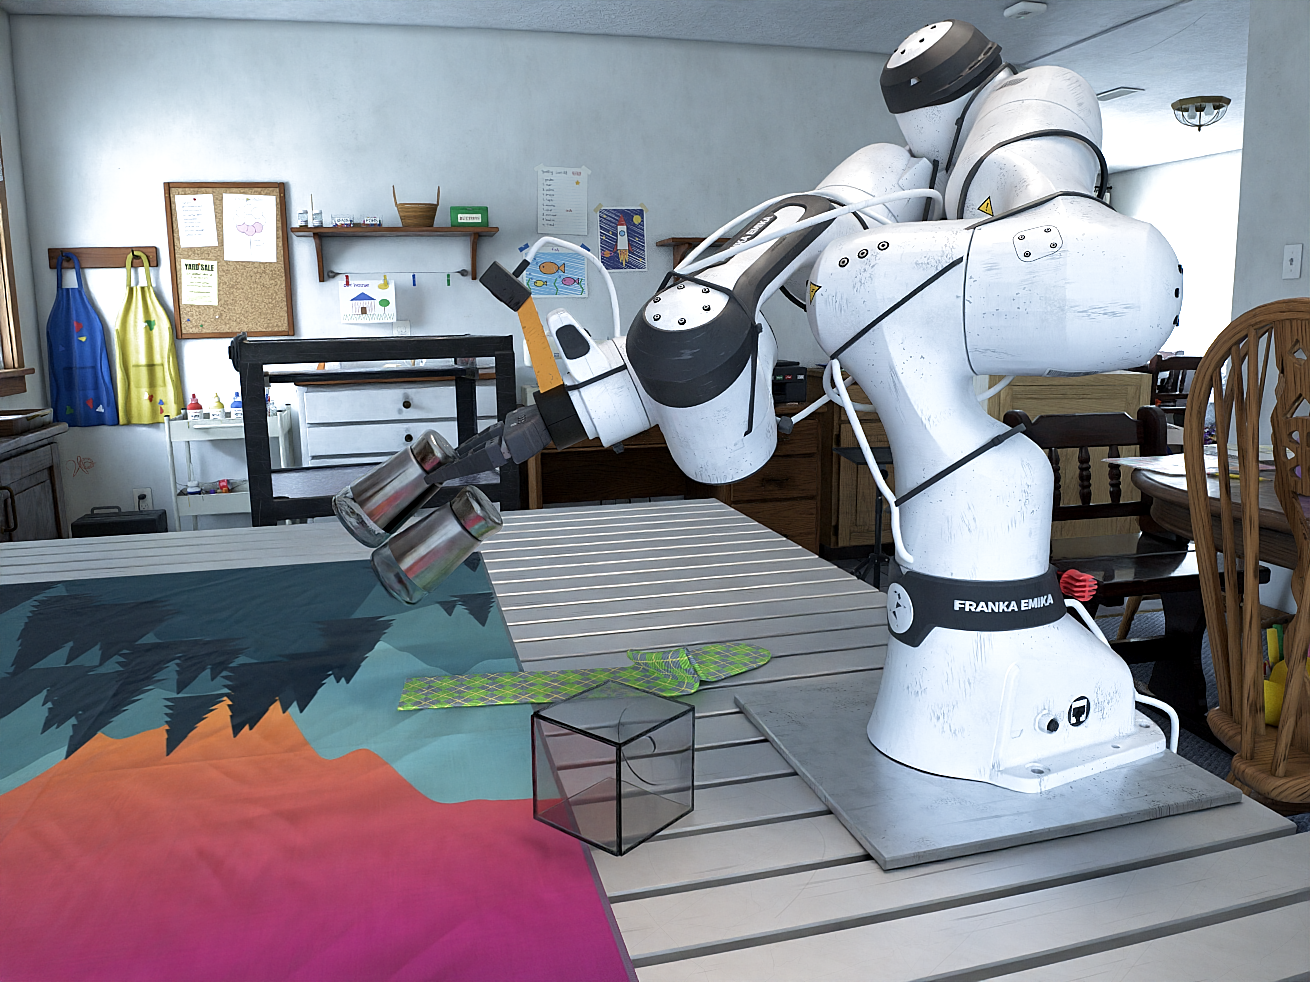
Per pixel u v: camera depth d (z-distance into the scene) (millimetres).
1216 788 644
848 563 4322
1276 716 1479
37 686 883
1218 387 1402
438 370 2724
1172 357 6246
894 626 706
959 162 746
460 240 4013
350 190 3868
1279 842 589
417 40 3831
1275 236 3197
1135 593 2240
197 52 3633
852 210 697
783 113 4270
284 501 2330
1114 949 495
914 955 496
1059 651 676
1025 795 644
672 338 708
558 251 4123
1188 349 6905
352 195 3873
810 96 4287
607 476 4282
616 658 950
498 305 4100
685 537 1477
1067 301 598
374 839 617
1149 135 6003
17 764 722
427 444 848
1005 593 655
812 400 4368
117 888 560
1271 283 3228
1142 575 2275
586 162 4089
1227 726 1496
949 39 838
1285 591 3252
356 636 1023
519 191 4039
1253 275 3298
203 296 3784
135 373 3759
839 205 858
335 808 658
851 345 682
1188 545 2560
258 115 3730
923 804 636
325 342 2307
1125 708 709
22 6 3363
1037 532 660
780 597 1148
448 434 3729
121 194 3653
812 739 739
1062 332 607
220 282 3792
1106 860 578
